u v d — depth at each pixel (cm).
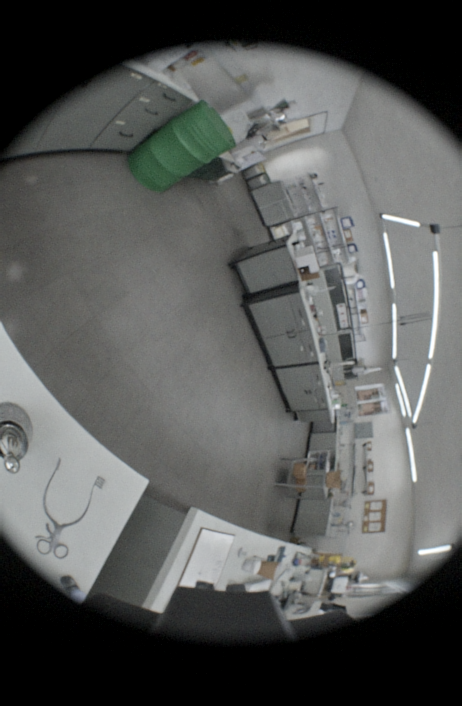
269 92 145.0
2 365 17.1
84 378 100.1
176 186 197.1
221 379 223.6
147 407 136.6
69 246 95.5
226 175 254.7
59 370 87.2
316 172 405.1
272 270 266.6
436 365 253.4
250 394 277.0
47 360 81.7
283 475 346.8
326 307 321.5
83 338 103.1
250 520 222.0
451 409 194.5
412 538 214.7
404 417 466.1
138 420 127.7
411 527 243.5
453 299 172.1
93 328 109.8
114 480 29.1
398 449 429.7
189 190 219.7
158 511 47.0
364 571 216.6
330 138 329.6
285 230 504.4
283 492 337.6
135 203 144.5
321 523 330.6
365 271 520.3
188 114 97.8
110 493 27.4
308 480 437.6
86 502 22.9
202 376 196.8
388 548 234.9
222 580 42.1
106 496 26.5
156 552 35.0
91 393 102.3
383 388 615.1
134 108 70.4
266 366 341.7
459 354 173.8
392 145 157.5
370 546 264.0
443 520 132.3
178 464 148.7
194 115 97.2
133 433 121.7
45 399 22.5
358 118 191.1
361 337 620.1
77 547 17.2
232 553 50.8
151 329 151.8
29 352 72.8
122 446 112.0
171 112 93.4
